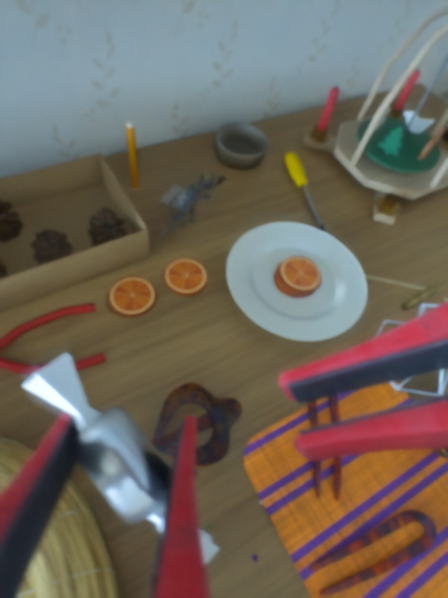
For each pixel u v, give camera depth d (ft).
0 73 1.405
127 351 1.324
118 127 1.803
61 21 1.372
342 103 2.336
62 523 0.888
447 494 1.196
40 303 1.381
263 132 1.914
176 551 0.283
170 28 1.571
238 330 1.419
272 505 1.120
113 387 1.252
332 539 1.093
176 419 1.222
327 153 2.054
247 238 1.605
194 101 1.894
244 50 1.811
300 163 1.881
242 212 1.745
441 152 2.047
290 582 1.032
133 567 1.008
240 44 1.777
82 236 1.551
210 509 1.100
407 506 1.163
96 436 0.376
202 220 1.690
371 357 0.339
